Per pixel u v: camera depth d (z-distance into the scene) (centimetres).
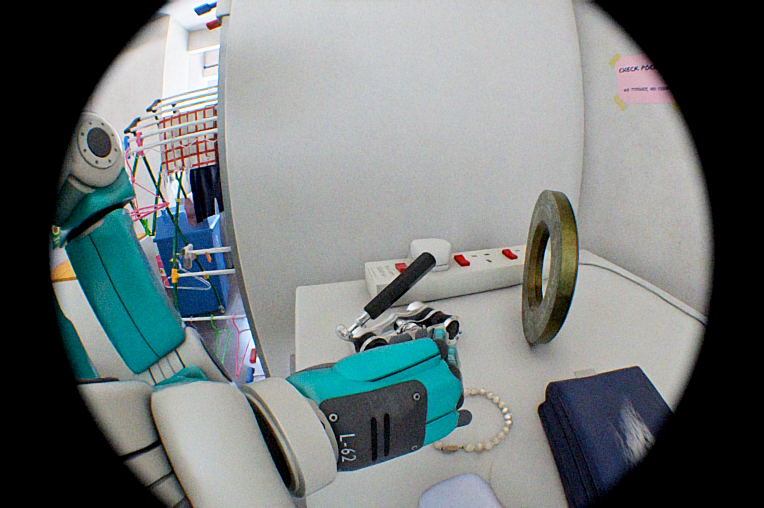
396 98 38.5
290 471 6.1
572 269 17.9
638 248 39.9
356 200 42.7
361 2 31.1
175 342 17.9
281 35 30.7
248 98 33.2
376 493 12.8
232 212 38.6
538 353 24.1
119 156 15.8
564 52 40.7
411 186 44.0
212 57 295.4
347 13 31.5
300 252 43.4
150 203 237.5
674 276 31.6
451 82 39.2
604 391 13.3
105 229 14.3
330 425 7.8
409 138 41.2
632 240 41.3
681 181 28.0
